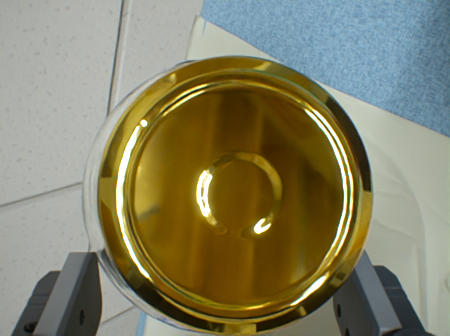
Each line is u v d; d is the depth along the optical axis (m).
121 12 0.447
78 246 0.542
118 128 0.127
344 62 0.264
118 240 0.125
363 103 0.262
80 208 0.518
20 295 0.512
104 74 0.464
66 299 0.132
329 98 0.133
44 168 0.462
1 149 0.421
